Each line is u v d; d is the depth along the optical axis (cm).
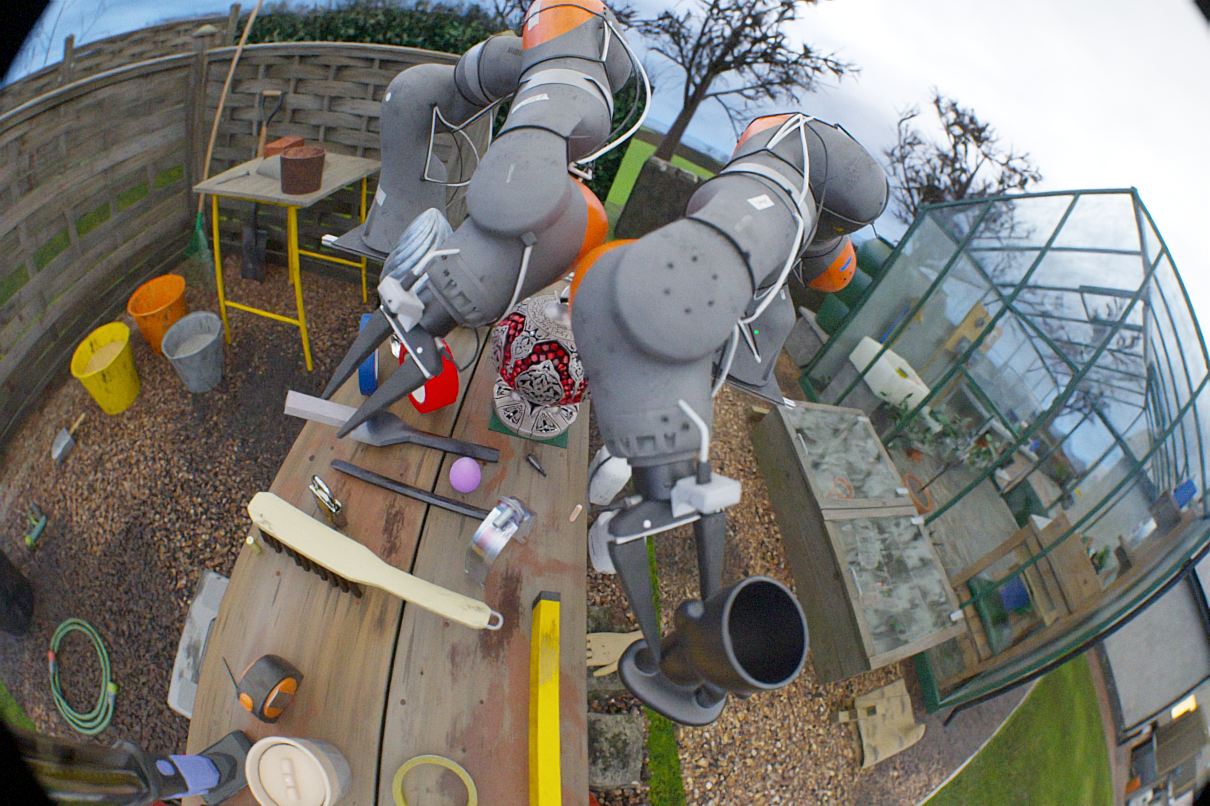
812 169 41.9
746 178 34.3
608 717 83.7
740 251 27.3
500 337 51.5
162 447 74.0
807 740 98.9
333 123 116.8
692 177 334.4
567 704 35.7
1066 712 125.2
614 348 29.0
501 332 51.6
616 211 455.4
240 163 114.9
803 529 158.8
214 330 99.7
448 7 215.0
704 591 35.0
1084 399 1543.1
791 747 95.8
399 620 35.6
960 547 235.5
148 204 81.0
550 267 36.9
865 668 102.7
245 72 82.8
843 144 39.2
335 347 142.7
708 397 31.8
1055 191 101.4
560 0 34.7
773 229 32.0
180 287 95.4
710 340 27.2
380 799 19.9
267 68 87.6
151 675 33.0
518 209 30.7
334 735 22.5
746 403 243.6
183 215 110.9
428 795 22.4
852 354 268.9
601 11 38.4
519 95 37.6
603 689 90.9
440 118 63.3
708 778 82.6
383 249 76.8
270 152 93.9
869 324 279.6
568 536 52.2
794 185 34.8
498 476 54.5
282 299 145.6
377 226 74.6
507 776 27.2
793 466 177.2
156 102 53.5
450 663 34.1
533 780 26.3
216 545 70.7
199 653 41.2
